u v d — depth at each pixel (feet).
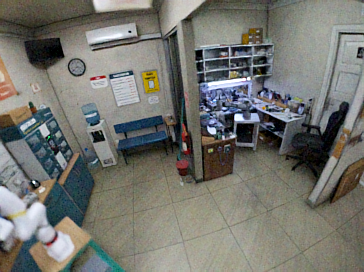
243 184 7.595
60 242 3.016
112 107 9.781
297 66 8.242
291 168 7.949
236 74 10.016
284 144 8.672
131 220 6.598
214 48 9.470
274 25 8.879
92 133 9.419
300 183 6.944
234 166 8.879
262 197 6.707
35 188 4.919
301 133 7.923
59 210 5.125
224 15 8.636
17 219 2.369
